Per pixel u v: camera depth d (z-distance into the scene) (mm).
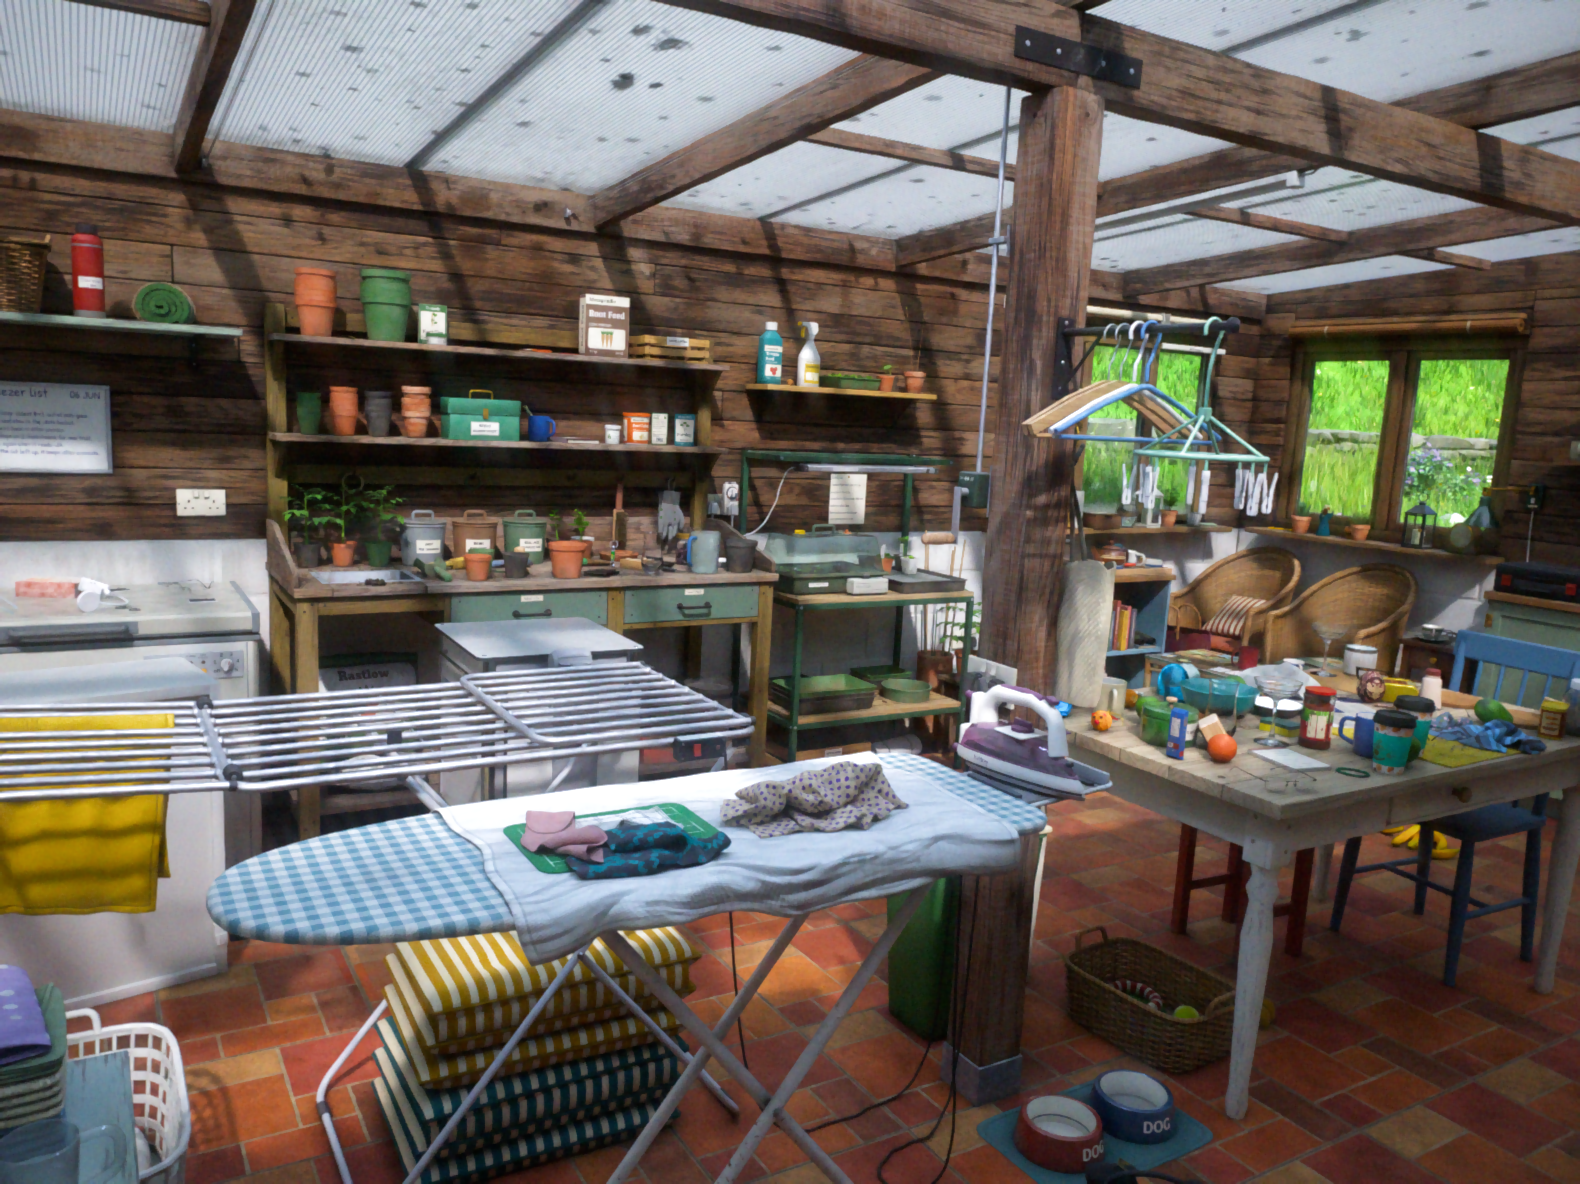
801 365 4847
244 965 3036
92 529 3718
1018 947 2569
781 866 1495
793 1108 2536
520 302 4298
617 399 4552
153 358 3728
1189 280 5437
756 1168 2329
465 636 3028
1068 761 2025
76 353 3620
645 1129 1798
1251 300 6276
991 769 1965
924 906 2780
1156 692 3305
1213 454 2163
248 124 3550
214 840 2927
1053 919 3573
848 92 2918
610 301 4330
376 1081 2479
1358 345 5951
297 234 3882
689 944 2412
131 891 2112
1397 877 4062
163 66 3048
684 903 1409
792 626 5140
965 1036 2605
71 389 3621
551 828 1569
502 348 4291
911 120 3397
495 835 1555
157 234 3678
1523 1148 2526
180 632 3287
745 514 4875
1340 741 2880
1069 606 2468
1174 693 3184
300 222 3913
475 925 1302
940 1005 2815
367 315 3897
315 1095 2495
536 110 3364
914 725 5441
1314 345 6162
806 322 4827
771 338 4722
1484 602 5439
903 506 5315
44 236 3529
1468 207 4329
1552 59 2810
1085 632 2438
